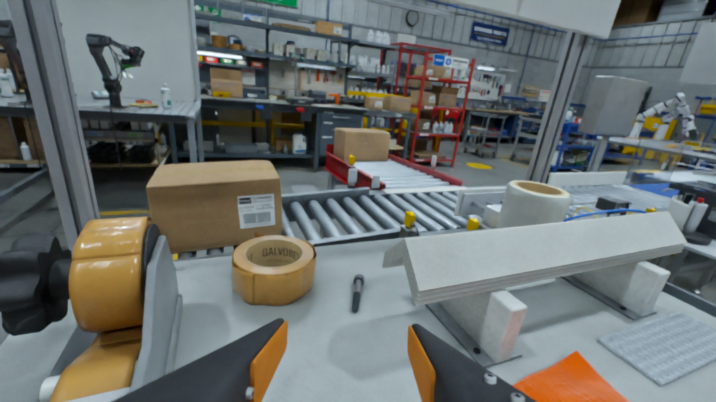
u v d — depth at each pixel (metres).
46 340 0.331
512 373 0.348
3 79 2.194
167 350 0.304
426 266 0.327
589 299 0.498
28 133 3.246
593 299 0.499
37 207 2.606
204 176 0.916
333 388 0.311
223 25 6.267
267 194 0.940
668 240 0.489
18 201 2.676
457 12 7.984
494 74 9.033
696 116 8.157
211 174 0.937
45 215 2.490
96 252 0.264
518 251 0.378
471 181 4.759
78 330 0.322
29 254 0.256
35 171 3.391
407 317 0.418
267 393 0.299
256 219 0.955
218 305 0.405
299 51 4.394
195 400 0.063
